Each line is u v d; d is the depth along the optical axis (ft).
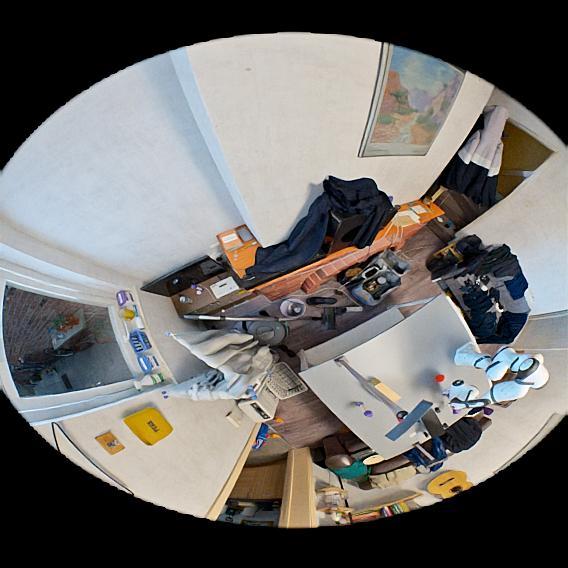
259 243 3.606
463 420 2.179
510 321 3.431
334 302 5.525
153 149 1.200
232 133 0.961
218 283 4.604
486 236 4.485
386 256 5.789
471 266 3.899
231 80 0.345
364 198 1.820
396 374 2.542
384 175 2.426
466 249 4.679
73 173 0.705
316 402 4.588
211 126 0.810
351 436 3.432
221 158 1.352
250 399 3.575
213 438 1.856
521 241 3.045
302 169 1.780
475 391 1.382
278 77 0.399
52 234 1.115
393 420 2.125
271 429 4.138
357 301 5.827
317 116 0.982
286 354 5.273
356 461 2.165
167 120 0.863
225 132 0.923
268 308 5.840
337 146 1.511
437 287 5.875
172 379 2.547
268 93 0.586
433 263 5.684
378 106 0.824
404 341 2.769
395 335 2.823
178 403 2.140
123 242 2.398
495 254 3.960
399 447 1.725
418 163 2.242
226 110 0.677
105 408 0.863
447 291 5.711
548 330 2.760
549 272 2.197
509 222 3.176
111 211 1.691
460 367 2.422
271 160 1.477
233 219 3.494
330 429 4.080
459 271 4.359
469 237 4.778
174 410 1.900
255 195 1.955
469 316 4.645
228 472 1.043
